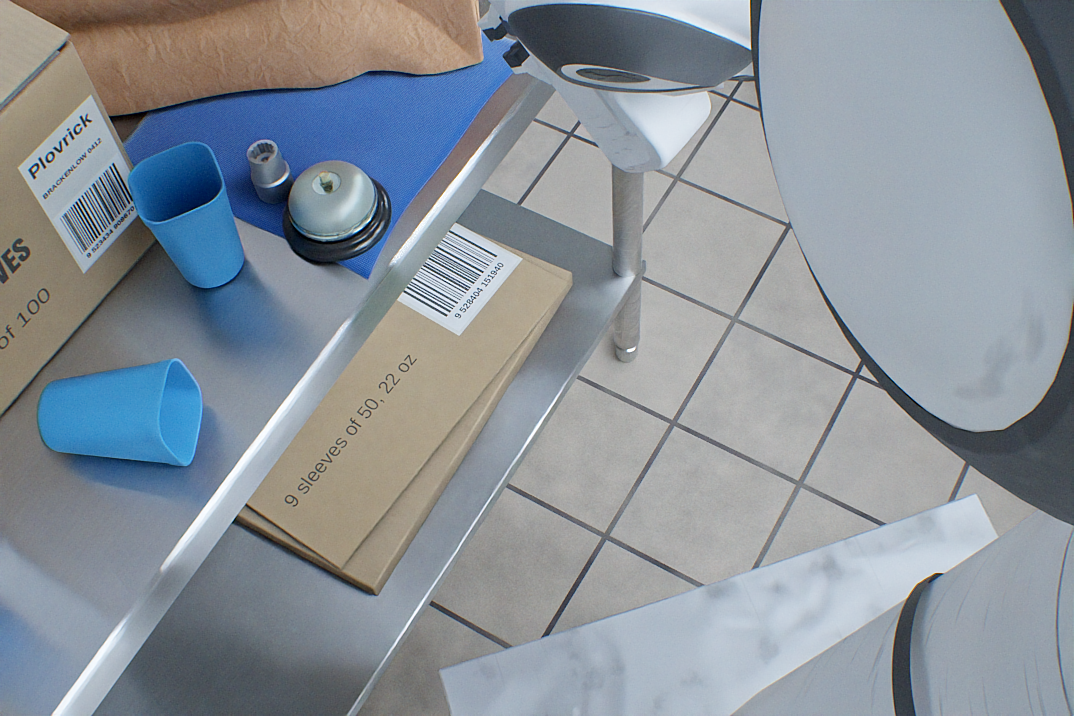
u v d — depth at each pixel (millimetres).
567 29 487
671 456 1780
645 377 1849
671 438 1795
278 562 1477
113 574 791
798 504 1728
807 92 136
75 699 753
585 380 1854
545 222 1710
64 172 805
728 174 2036
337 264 906
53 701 748
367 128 972
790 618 787
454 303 1605
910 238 127
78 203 831
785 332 1873
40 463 837
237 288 902
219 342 879
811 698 368
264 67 974
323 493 1478
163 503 816
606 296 1641
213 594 1461
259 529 1479
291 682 1399
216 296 899
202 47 955
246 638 1430
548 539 1727
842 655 367
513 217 1718
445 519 1492
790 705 377
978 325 125
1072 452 128
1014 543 293
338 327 878
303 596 1453
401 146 959
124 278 914
